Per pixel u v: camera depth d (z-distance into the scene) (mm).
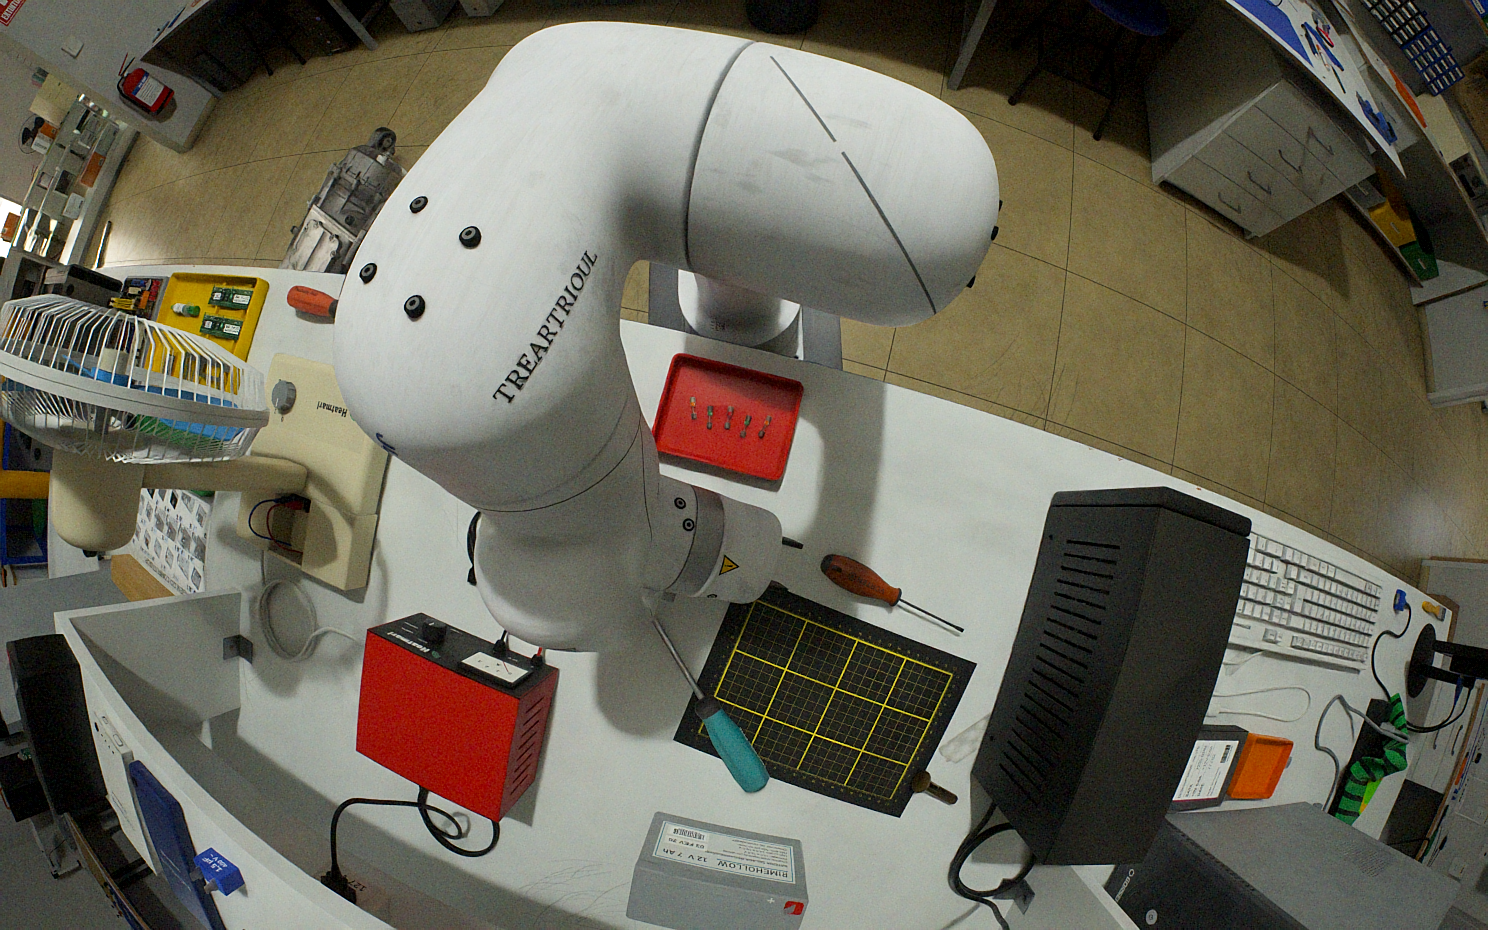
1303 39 504
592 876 469
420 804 382
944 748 468
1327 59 502
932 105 119
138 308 478
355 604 477
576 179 111
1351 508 1249
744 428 473
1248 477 1259
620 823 470
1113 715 305
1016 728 412
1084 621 365
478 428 111
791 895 377
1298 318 1267
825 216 125
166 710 340
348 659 476
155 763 176
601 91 112
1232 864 321
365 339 97
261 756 475
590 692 473
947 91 1294
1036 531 471
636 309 1288
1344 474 1253
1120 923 304
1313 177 822
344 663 476
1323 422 1258
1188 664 304
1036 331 1276
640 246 147
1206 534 306
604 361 135
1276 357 1265
